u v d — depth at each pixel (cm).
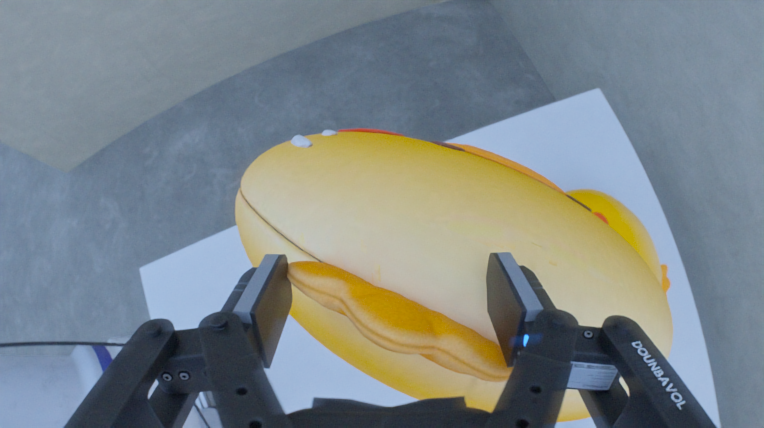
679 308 68.3
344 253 15.0
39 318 160.7
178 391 8.2
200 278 78.5
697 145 87.0
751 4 47.0
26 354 155.0
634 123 116.7
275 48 180.1
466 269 13.4
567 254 14.4
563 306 13.0
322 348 73.3
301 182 18.2
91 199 175.4
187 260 79.7
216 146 175.2
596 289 13.7
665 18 78.8
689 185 96.4
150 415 6.4
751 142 63.9
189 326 75.9
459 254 13.7
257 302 9.7
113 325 156.3
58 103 132.0
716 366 93.0
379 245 14.5
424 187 16.1
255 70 184.7
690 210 99.0
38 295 164.6
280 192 18.6
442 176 17.0
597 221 18.8
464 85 173.5
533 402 5.7
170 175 173.7
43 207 179.6
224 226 164.7
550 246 14.4
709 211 89.1
